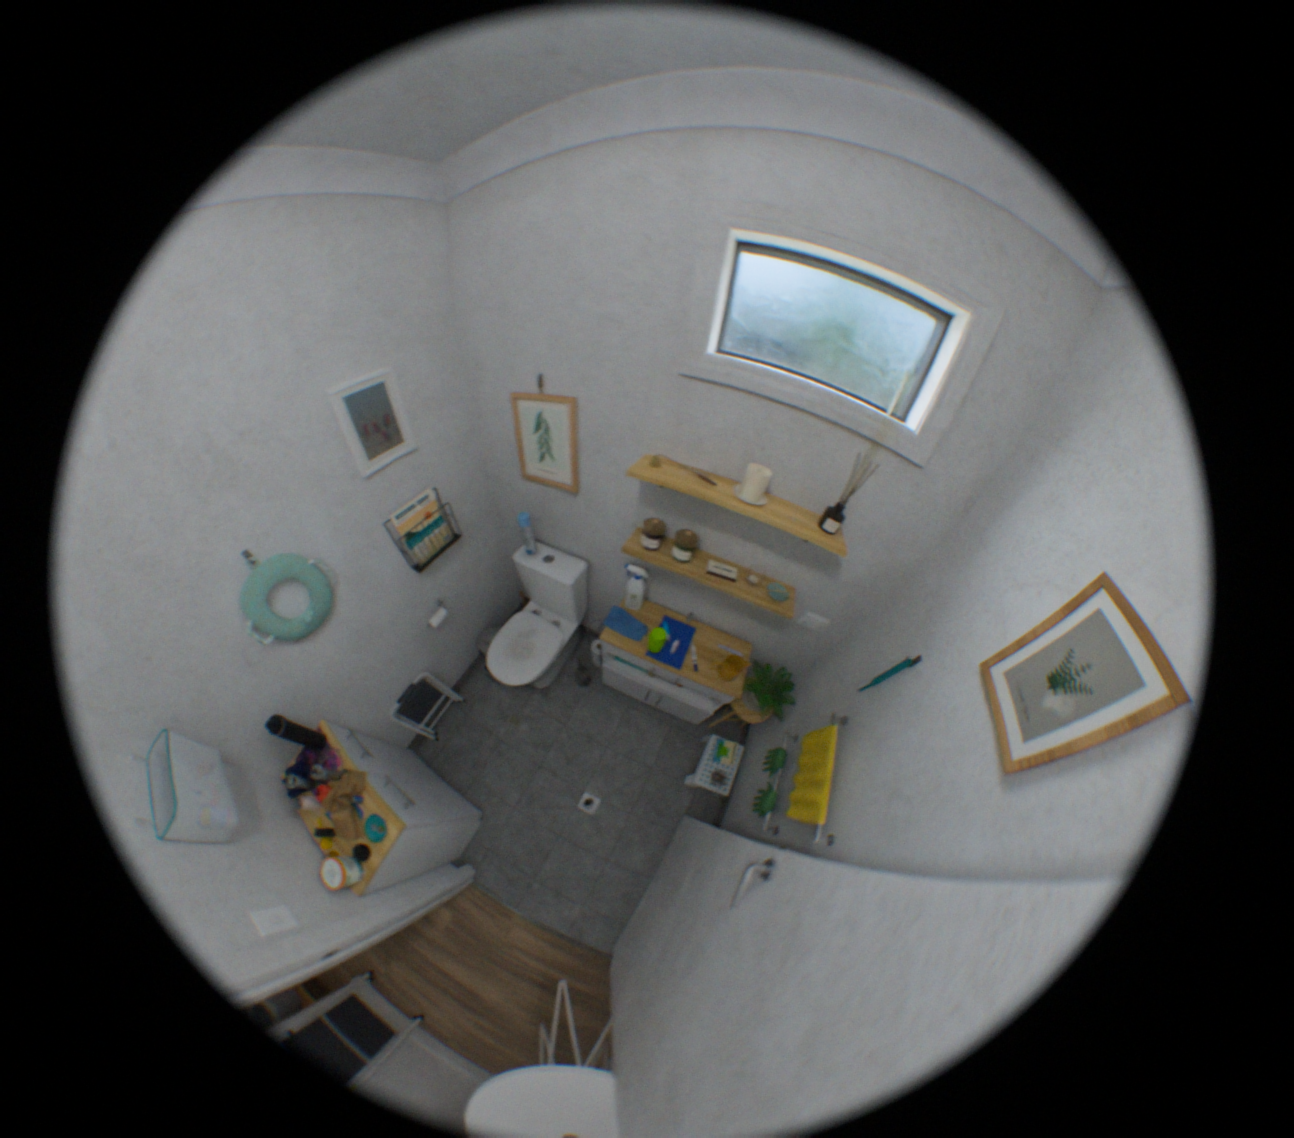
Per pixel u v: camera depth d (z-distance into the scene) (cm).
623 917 83.0
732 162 18.5
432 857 69.4
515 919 75.4
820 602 91.2
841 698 80.6
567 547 136.8
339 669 75.0
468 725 144.6
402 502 86.0
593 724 156.2
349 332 39.5
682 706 140.3
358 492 67.2
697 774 127.6
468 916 70.9
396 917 34.7
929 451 41.8
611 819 119.9
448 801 94.0
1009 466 29.5
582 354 66.9
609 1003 46.9
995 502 34.4
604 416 79.9
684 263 40.3
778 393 53.4
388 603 93.8
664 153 20.0
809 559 82.3
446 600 127.7
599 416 80.5
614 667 145.4
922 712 43.3
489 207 35.0
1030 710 16.7
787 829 67.5
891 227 16.1
